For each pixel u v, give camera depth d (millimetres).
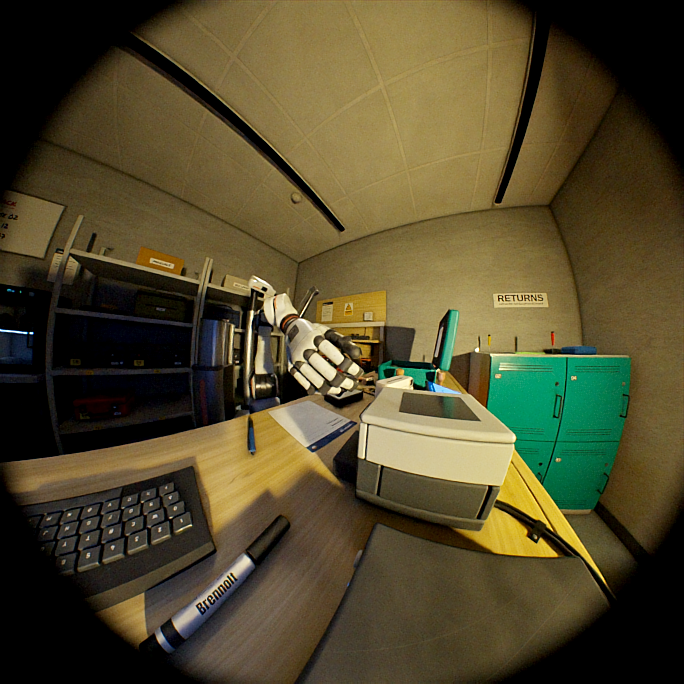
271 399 592
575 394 374
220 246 1286
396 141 614
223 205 1051
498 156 502
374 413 145
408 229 1412
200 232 1069
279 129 524
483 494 79
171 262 700
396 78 262
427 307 1285
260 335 648
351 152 721
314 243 1872
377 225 1495
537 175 477
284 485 143
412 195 1042
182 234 924
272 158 688
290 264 2235
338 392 263
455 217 1143
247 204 1111
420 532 86
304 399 467
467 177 743
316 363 240
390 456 123
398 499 112
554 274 681
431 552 52
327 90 337
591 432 278
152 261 585
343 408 419
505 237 900
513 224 847
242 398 1227
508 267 903
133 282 620
